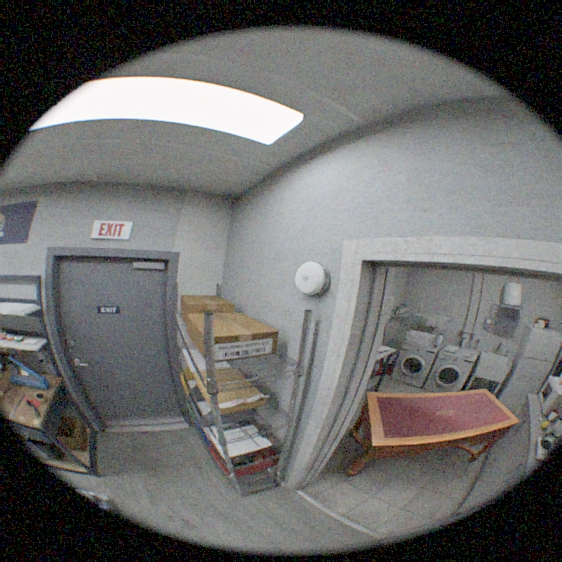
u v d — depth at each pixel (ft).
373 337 2.155
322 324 2.146
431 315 10.172
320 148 2.188
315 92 0.985
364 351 1.964
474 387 6.759
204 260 4.639
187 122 1.314
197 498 1.515
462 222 1.021
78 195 2.267
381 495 1.831
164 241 3.965
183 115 1.133
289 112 1.342
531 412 1.440
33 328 1.892
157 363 4.401
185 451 3.378
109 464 1.452
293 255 2.606
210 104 1.025
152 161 2.323
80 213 2.474
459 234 1.056
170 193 3.740
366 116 1.316
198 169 2.960
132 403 3.831
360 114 1.299
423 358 8.457
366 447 2.927
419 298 10.934
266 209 3.294
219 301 3.668
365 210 1.718
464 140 0.748
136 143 1.604
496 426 1.938
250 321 2.812
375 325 2.068
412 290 11.342
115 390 3.549
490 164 0.677
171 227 3.989
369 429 3.472
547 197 0.387
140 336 4.104
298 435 2.331
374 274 1.871
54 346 2.319
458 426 2.570
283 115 1.366
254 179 3.572
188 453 3.325
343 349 1.843
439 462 2.620
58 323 2.528
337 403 1.983
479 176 0.801
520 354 4.649
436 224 1.192
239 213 4.375
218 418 1.592
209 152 2.363
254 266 3.500
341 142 1.869
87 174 1.968
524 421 1.429
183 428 4.497
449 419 2.971
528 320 5.271
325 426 1.988
